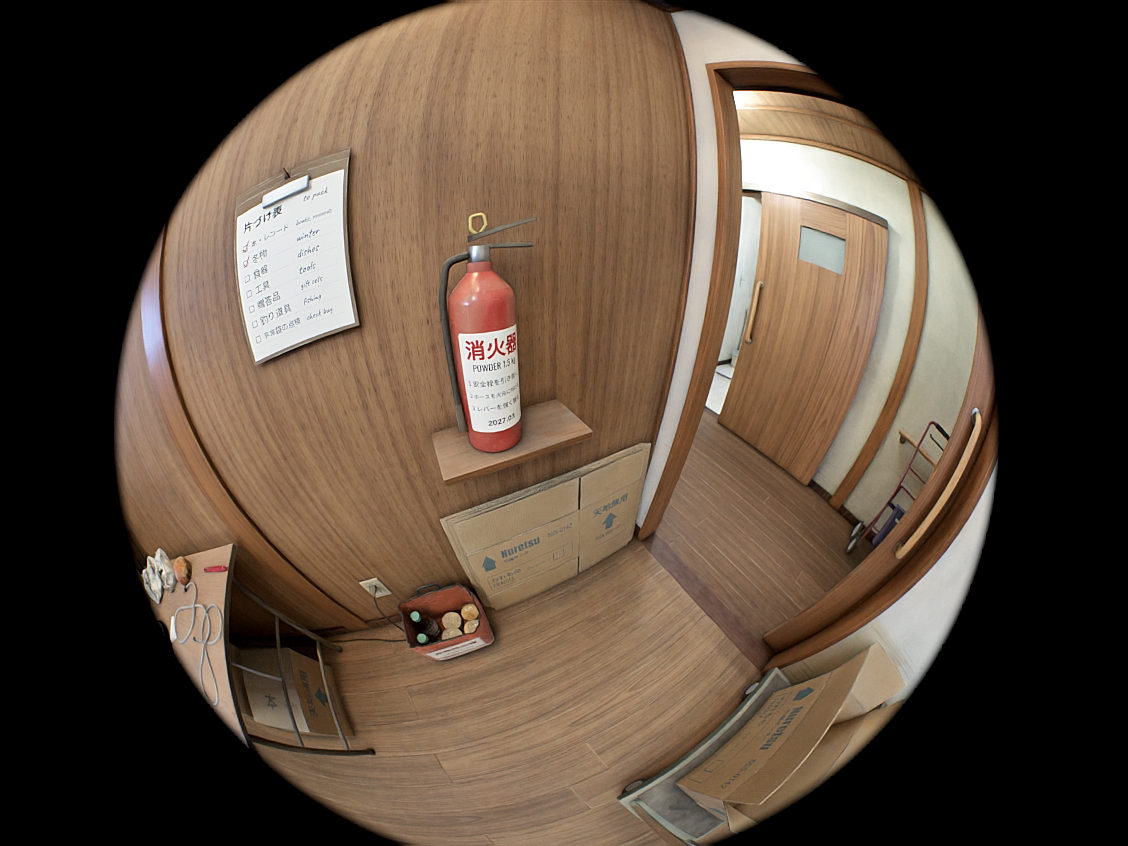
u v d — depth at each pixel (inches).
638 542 51.59
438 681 27.95
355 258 12.84
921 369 20.13
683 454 39.95
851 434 45.40
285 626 22.76
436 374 20.75
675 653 32.42
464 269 17.42
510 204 15.96
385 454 21.71
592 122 13.25
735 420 80.66
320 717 11.58
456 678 28.98
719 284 24.41
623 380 31.86
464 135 10.87
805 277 44.20
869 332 32.57
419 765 13.85
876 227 16.86
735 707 21.27
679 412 36.11
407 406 20.76
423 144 10.07
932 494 6.96
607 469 36.85
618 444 38.06
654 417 39.25
